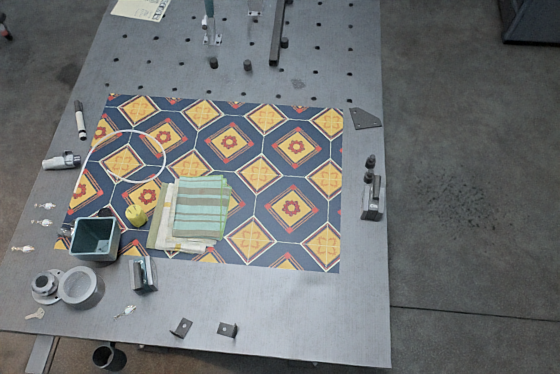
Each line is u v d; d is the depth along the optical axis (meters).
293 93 1.228
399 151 2.153
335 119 1.180
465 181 2.066
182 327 0.918
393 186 2.058
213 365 1.687
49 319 0.933
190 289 0.961
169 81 1.255
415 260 1.881
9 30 2.535
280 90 1.234
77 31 2.593
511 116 2.248
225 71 1.271
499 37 2.524
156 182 1.092
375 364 0.881
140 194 1.076
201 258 0.993
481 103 2.291
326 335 0.910
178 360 1.697
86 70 1.280
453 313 1.770
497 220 1.967
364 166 1.108
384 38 2.532
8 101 2.339
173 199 1.046
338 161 1.115
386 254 0.994
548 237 1.924
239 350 0.898
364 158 1.120
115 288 0.964
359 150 1.132
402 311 1.777
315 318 0.927
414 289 1.820
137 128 1.173
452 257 1.885
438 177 2.078
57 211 1.058
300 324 0.921
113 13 1.395
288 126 1.170
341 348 0.897
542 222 1.959
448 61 2.439
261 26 1.360
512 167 2.100
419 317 1.764
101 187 1.087
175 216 1.018
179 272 0.980
